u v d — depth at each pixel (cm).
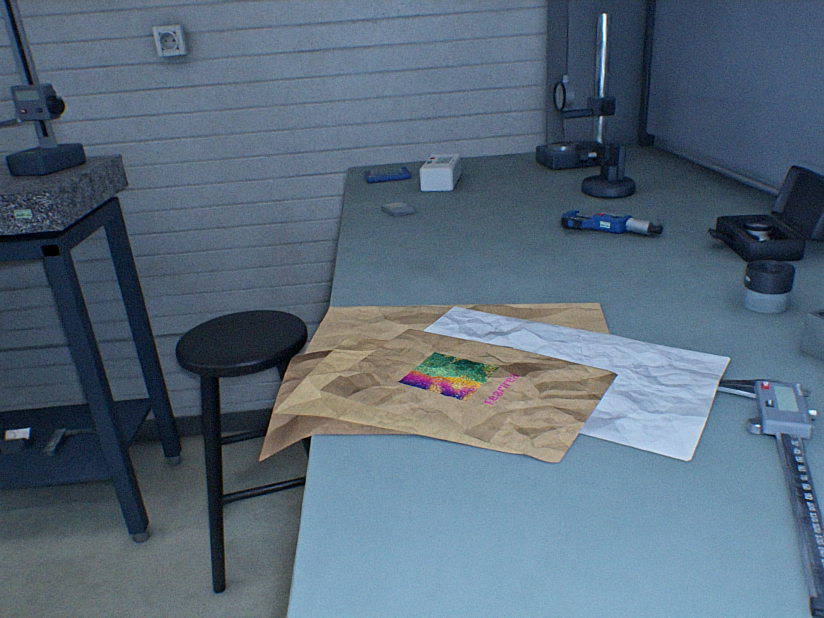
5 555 165.0
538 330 67.8
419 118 175.5
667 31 137.5
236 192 180.0
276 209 182.6
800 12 94.9
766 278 66.9
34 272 185.2
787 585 36.7
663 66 140.9
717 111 120.3
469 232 101.3
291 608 37.6
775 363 59.0
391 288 82.0
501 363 61.1
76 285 140.1
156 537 167.3
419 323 71.7
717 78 119.3
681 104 134.1
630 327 67.5
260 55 166.9
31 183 136.3
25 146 171.7
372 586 38.7
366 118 174.5
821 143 94.6
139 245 184.1
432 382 58.9
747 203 105.4
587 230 98.2
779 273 66.6
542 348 64.1
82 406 187.7
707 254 85.5
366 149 177.8
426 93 173.1
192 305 192.3
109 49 163.9
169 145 174.0
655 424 51.4
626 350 62.6
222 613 143.8
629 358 61.2
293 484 147.8
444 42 168.6
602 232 96.8
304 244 187.2
